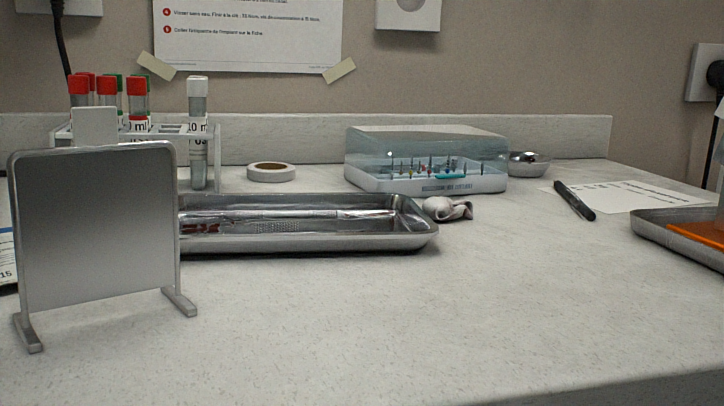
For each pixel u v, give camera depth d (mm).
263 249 456
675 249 502
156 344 328
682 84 920
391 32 773
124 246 350
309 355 324
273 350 327
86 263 340
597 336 359
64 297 337
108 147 331
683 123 939
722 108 513
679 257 497
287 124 748
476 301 399
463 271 448
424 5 765
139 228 352
